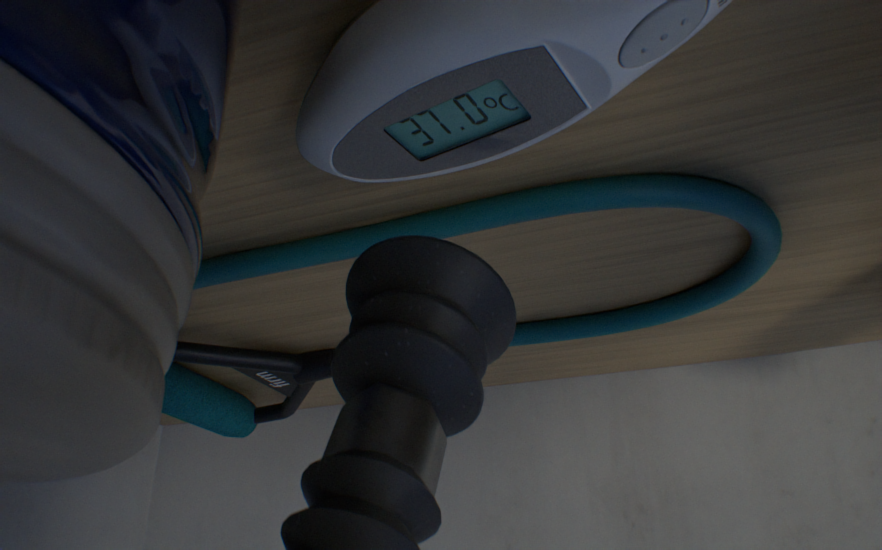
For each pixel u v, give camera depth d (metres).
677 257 0.283
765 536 0.367
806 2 0.166
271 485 0.489
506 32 0.134
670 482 0.396
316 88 0.166
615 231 0.264
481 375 0.089
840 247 0.276
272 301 0.322
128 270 0.075
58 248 0.066
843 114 0.203
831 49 0.180
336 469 0.069
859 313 0.335
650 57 0.135
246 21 0.173
